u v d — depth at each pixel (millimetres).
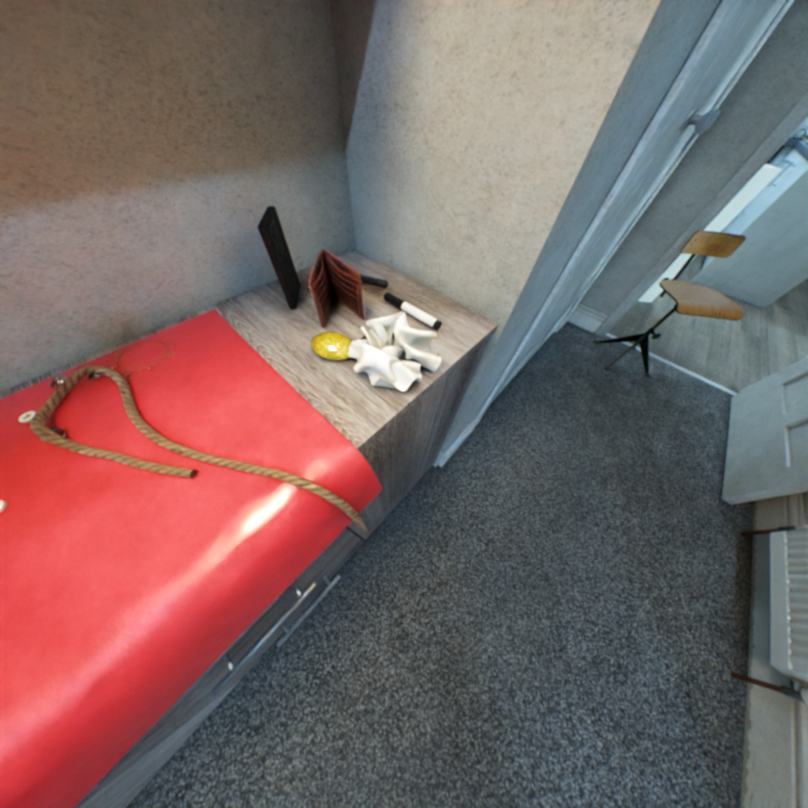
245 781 609
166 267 381
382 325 387
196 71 295
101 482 257
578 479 1130
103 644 184
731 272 2122
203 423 305
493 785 627
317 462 278
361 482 307
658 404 1418
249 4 293
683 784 639
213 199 375
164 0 252
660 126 381
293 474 261
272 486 260
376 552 922
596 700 726
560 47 236
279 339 402
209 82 307
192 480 264
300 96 378
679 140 763
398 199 457
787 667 662
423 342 373
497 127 303
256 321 426
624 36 209
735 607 874
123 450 279
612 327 1721
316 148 435
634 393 1459
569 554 950
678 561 953
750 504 1099
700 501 1097
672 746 678
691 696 738
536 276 421
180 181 339
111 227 317
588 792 626
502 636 802
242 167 378
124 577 211
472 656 770
